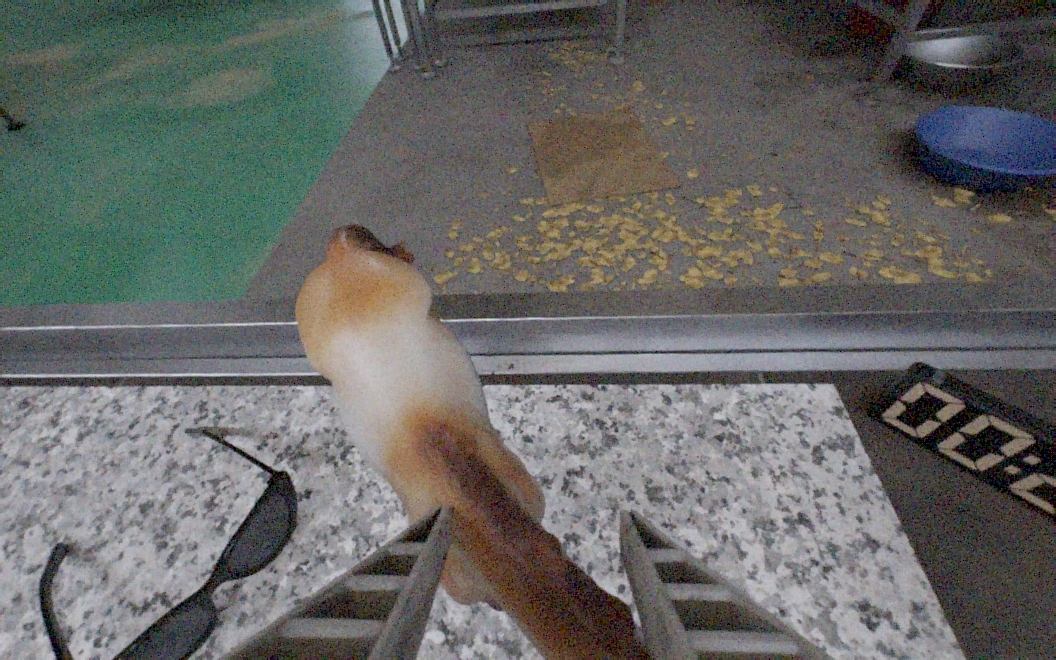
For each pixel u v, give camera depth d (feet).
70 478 1.183
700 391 1.183
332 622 0.222
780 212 4.266
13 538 1.089
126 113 7.512
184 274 4.471
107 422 1.292
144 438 1.244
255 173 5.721
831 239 3.958
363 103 6.884
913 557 0.895
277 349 1.382
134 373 1.419
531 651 0.851
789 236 4.024
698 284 3.737
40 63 10.001
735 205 4.398
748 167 4.808
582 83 6.635
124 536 1.068
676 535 0.960
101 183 5.925
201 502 1.106
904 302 1.123
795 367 1.216
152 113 7.405
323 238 4.659
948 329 1.149
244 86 7.851
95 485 1.163
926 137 4.617
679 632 0.216
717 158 4.979
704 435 1.102
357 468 1.128
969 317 1.110
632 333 1.229
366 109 6.725
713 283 3.738
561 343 1.282
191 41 10.066
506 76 7.074
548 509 1.020
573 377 1.258
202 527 1.065
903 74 5.735
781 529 0.950
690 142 5.255
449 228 4.575
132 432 1.261
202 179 5.744
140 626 0.939
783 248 3.938
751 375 1.210
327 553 1.001
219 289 4.269
